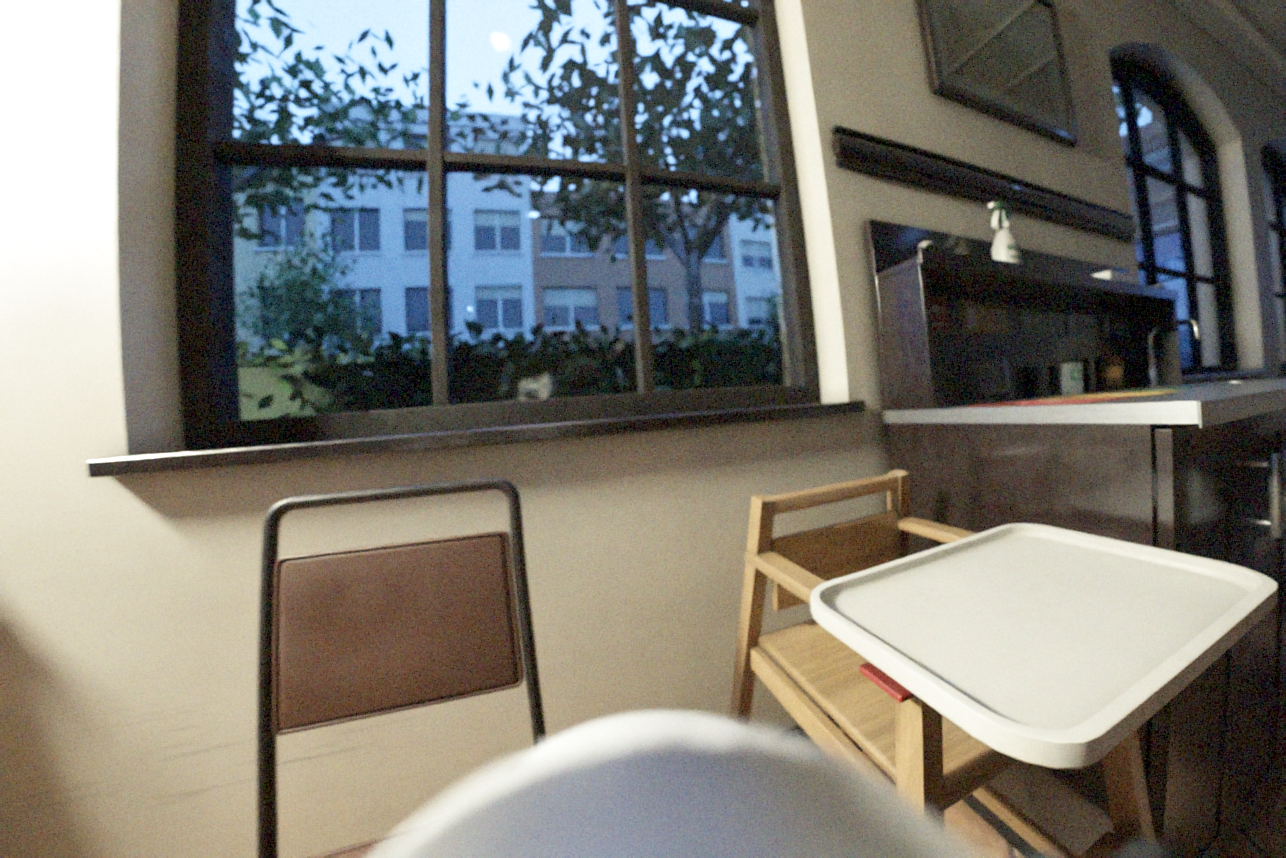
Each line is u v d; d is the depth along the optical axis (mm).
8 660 460
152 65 558
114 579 504
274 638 421
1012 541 539
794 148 1014
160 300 578
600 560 743
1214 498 503
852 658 567
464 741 658
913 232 968
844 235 933
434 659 466
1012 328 1097
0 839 449
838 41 948
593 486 741
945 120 1072
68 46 485
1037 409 601
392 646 456
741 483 835
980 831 688
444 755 646
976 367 1037
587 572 735
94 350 500
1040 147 1234
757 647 654
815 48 923
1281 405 534
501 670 487
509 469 695
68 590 485
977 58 1118
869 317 952
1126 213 1394
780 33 1005
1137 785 410
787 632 662
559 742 64
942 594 419
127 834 497
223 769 540
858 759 407
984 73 1126
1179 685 238
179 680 527
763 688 851
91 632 493
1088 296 1132
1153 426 467
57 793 472
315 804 579
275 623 425
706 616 808
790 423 874
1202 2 1749
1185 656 249
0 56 460
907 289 836
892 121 1000
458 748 654
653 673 771
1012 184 1134
